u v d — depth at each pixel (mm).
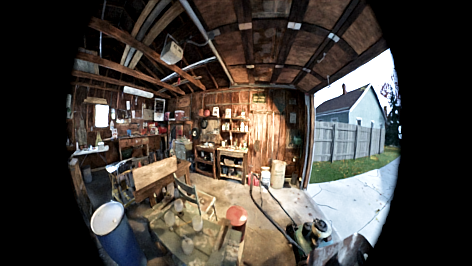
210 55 1882
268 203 1516
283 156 2371
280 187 1895
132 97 2114
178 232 415
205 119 2902
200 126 3042
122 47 991
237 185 2184
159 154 3234
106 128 1133
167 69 2193
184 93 3340
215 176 2459
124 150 1797
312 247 420
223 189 1998
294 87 1742
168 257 461
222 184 2197
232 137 2815
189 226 490
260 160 2391
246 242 833
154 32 725
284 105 2153
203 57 1900
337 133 2663
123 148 1829
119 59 1237
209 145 2455
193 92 3216
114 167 701
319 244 408
